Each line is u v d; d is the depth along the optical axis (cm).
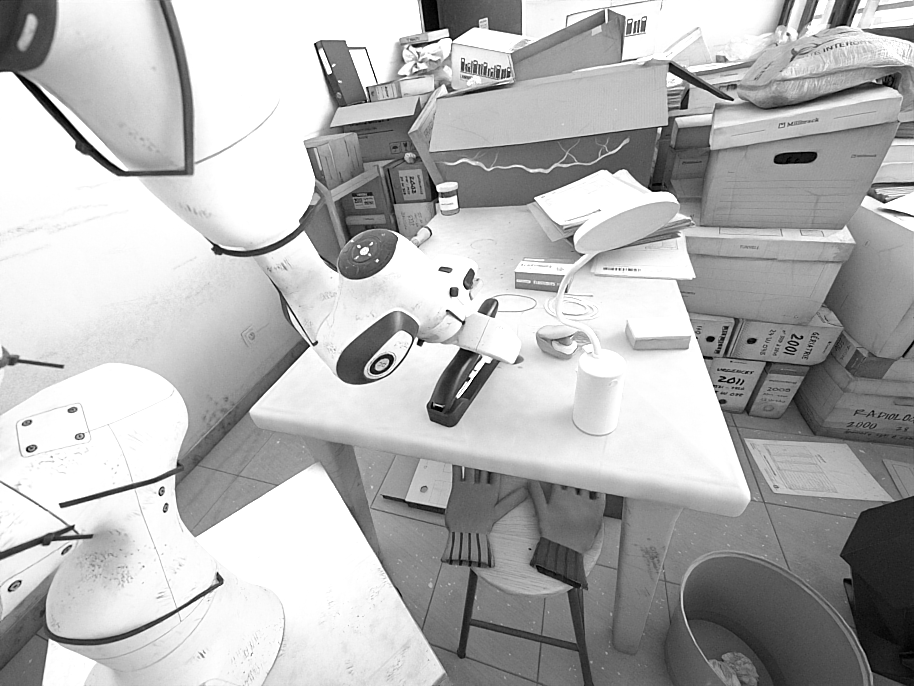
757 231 109.4
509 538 71.2
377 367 42.8
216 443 164.8
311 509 61.2
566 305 84.6
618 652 89.8
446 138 137.4
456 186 145.1
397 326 41.3
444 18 394.1
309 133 207.2
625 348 69.9
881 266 105.5
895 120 86.2
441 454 58.6
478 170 155.7
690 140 151.6
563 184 150.1
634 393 60.6
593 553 67.0
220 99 20.6
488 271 104.3
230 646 40.2
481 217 143.0
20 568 24.4
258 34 171.3
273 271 41.5
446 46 277.7
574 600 70.5
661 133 178.3
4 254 100.6
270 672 44.4
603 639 92.2
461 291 50.3
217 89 20.3
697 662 68.5
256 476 147.9
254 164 23.3
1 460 24.9
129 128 19.9
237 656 40.8
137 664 34.0
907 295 97.5
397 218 227.3
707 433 52.7
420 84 216.2
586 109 124.1
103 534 31.0
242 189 23.7
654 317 71.2
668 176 163.0
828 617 68.5
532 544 69.7
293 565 54.3
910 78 91.4
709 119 155.5
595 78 126.2
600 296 85.7
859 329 112.3
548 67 177.4
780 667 79.8
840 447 123.4
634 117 118.1
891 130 88.0
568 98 127.0
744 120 101.9
